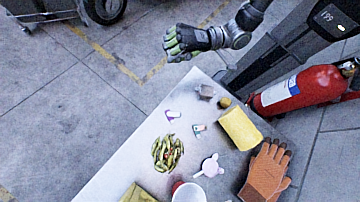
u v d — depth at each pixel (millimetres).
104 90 1317
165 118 479
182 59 365
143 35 1594
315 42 664
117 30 1548
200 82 550
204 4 1951
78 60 1358
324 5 447
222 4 2024
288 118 727
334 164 418
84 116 1215
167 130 468
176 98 510
